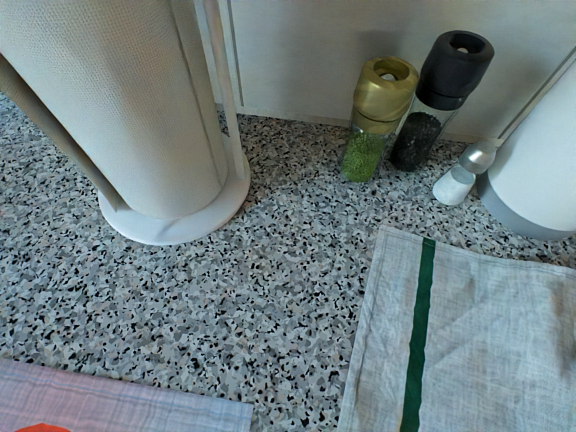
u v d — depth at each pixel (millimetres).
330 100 328
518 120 314
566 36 243
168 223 264
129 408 199
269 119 352
